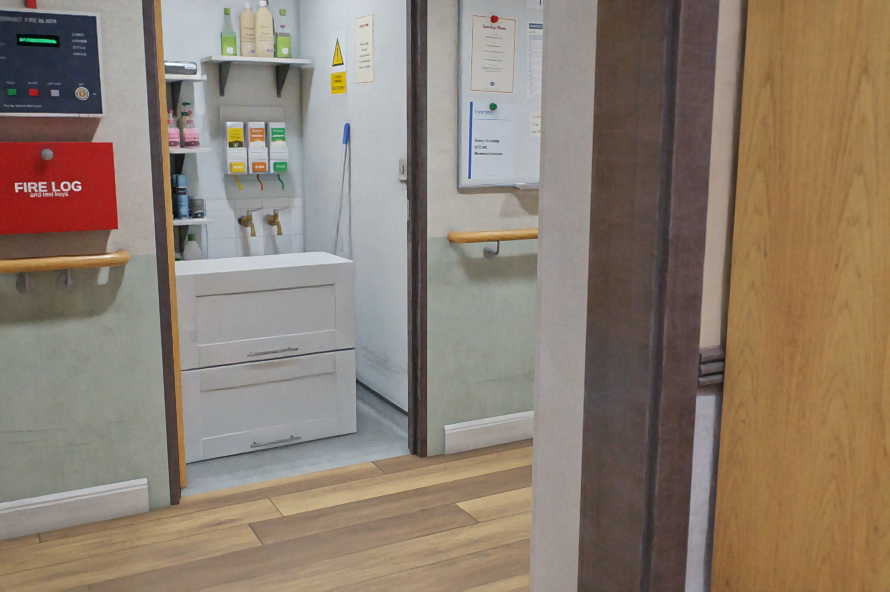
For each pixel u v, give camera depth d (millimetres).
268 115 4559
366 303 4067
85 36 2618
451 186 3400
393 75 3606
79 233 2788
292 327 3599
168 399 3011
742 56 1272
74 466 2898
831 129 1123
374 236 3919
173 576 2589
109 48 2742
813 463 1191
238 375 3507
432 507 3071
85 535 2848
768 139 1213
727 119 1278
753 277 1257
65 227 2649
